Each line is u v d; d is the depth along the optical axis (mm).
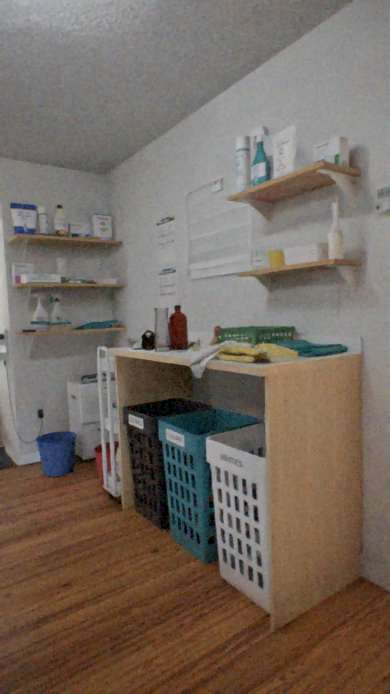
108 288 3292
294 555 1478
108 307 3475
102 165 3191
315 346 1576
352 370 1620
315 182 1661
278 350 1539
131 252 3142
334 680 1242
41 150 2862
